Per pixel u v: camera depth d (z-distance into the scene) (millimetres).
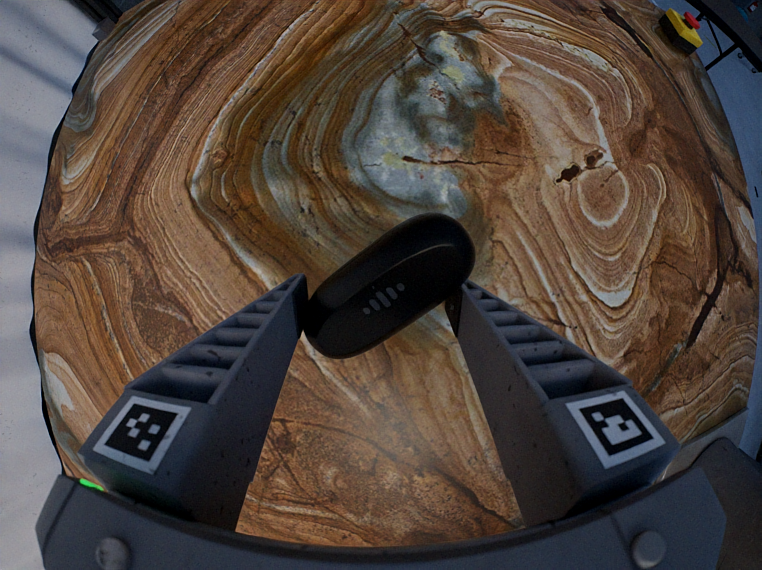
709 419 245
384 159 275
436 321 269
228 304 277
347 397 269
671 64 265
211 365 75
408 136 275
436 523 261
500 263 268
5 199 214
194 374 63
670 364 254
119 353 281
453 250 104
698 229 257
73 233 292
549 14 275
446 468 263
